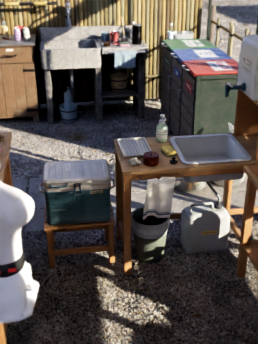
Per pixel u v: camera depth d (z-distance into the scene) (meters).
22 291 1.489
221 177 2.845
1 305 1.463
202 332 2.589
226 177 2.850
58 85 5.693
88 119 5.424
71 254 3.207
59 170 2.938
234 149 3.008
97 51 4.972
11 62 4.971
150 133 5.055
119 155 2.860
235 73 3.938
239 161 2.790
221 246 3.220
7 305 1.466
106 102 5.947
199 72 3.923
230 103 4.040
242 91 2.894
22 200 1.371
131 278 2.989
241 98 3.024
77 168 2.962
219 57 4.367
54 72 5.615
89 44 5.360
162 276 3.004
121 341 2.540
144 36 5.588
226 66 4.088
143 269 3.071
